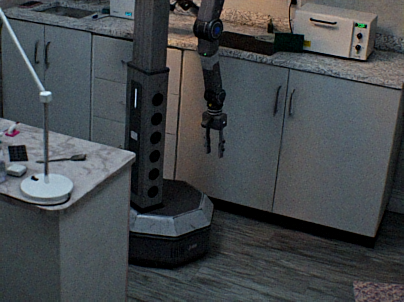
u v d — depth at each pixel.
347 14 3.420
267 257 3.371
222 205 3.778
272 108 3.415
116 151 2.586
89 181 2.349
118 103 3.776
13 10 3.937
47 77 3.924
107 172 2.420
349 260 3.372
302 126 3.377
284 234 3.584
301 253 3.418
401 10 3.530
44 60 3.899
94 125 3.885
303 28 3.422
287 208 3.541
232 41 3.555
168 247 3.160
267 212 3.676
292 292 3.103
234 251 3.409
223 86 3.490
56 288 2.285
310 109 3.335
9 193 2.230
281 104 3.389
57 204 2.179
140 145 3.108
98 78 3.786
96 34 3.736
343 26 3.335
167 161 3.756
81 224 2.326
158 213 3.194
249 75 3.415
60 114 3.962
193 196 3.367
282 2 3.788
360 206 3.371
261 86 3.405
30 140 2.628
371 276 3.243
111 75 3.743
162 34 2.964
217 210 3.787
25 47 3.928
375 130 3.228
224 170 3.628
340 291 3.121
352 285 3.169
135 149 3.141
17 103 4.071
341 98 3.254
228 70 3.453
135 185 3.194
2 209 2.279
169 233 3.146
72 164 2.461
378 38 3.609
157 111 3.062
